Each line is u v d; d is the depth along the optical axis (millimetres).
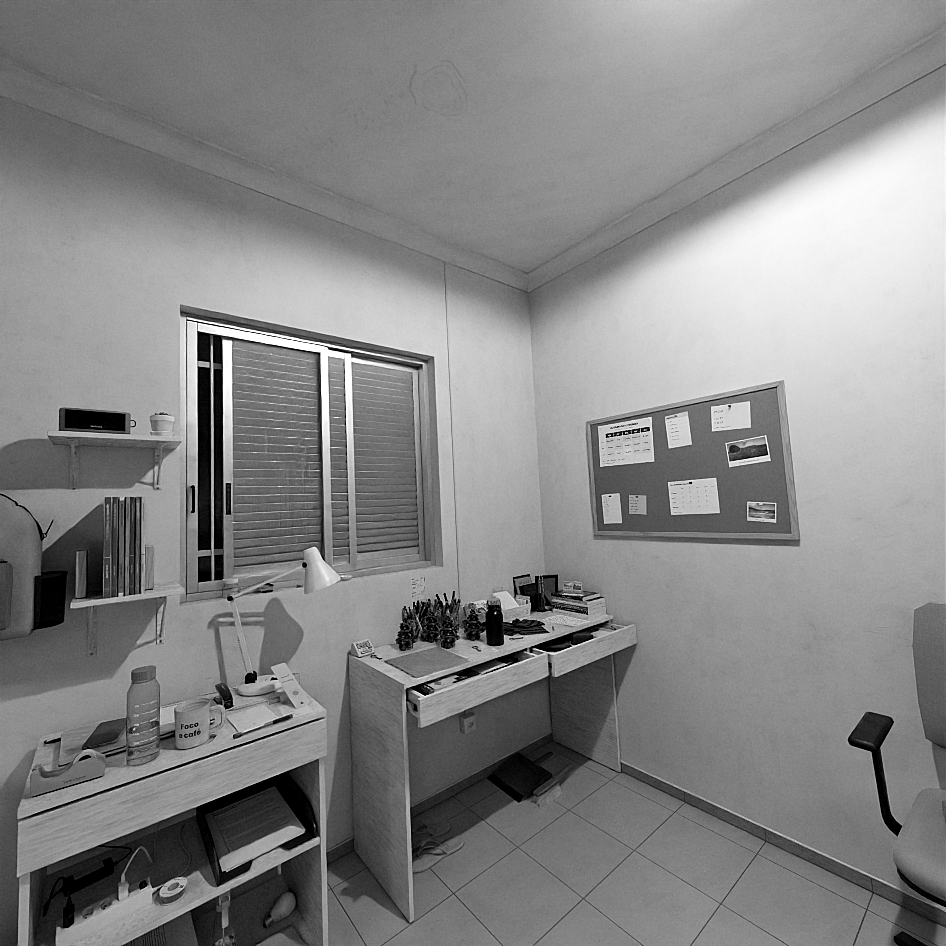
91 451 1403
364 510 2084
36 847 942
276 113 1529
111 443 1375
